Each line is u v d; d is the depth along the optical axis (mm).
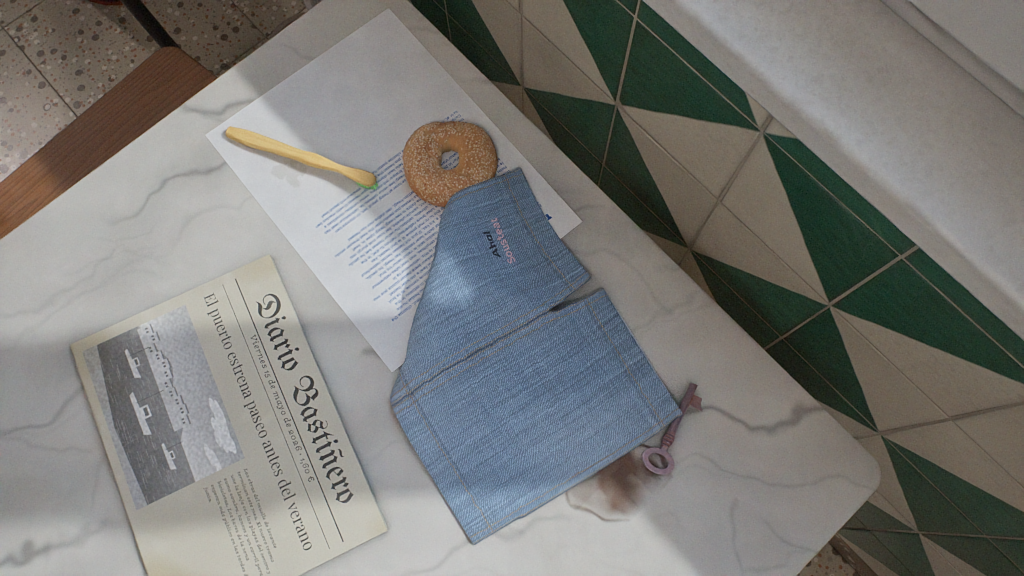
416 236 713
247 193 727
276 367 675
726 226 810
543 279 696
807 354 871
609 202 721
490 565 634
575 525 642
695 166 772
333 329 690
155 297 700
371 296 698
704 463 655
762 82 490
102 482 656
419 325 671
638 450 658
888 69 486
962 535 883
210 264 708
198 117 749
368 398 673
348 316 693
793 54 490
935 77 484
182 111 751
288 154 722
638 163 873
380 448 661
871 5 499
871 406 835
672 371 677
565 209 719
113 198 727
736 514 643
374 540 640
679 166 799
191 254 711
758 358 679
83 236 717
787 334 879
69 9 1648
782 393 670
